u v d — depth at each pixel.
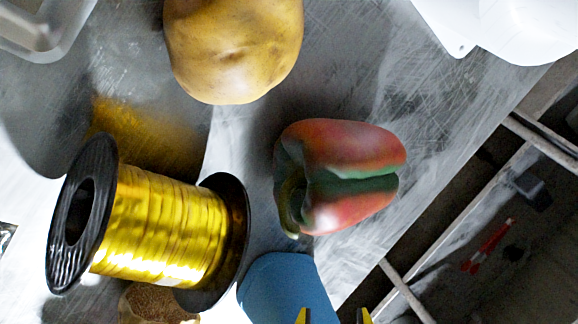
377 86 0.377
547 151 1.683
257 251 0.421
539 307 2.094
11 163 0.300
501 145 1.975
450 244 1.874
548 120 1.773
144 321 0.349
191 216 0.291
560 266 2.093
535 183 1.761
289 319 0.383
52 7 0.260
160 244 0.278
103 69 0.292
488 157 1.985
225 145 0.352
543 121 1.765
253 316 0.414
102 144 0.283
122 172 0.277
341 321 2.194
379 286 2.165
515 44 0.301
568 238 2.109
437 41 0.376
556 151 1.660
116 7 0.277
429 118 0.416
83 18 0.253
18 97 0.282
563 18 0.255
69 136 0.305
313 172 0.316
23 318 0.364
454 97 0.414
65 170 0.316
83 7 0.250
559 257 2.108
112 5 0.276
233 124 0.346
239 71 0.246
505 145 1.985
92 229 0.257
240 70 0.246
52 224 0.310
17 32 0.252
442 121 0.424
